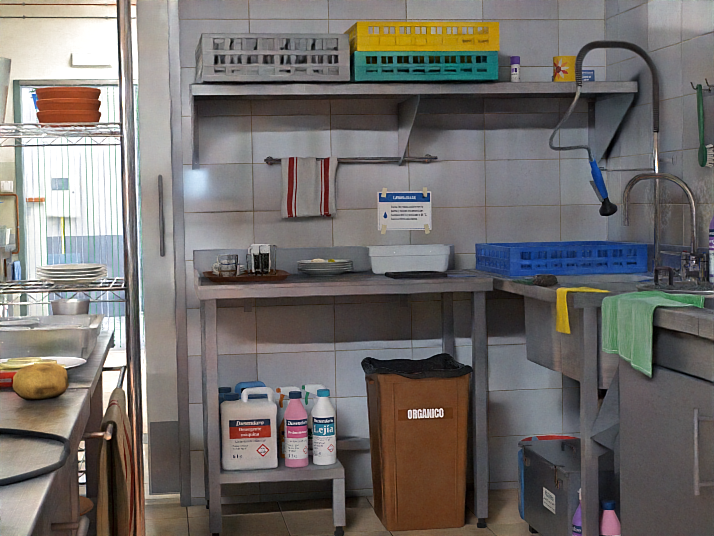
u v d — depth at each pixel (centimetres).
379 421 445.7
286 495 494.8
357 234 494.4
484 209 501.3
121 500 204.1
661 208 453.2
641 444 289.8
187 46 481.7
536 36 501.3
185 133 483.1
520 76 501.1
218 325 488.0
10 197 994.2
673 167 441.5
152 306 500.2
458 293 501.2
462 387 444.4
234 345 489.3
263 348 490.9
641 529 291.2
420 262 478.4
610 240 501.4
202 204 485.2
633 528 296.2
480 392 445.4
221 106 484.6
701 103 407.9
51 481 125.7
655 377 280.4
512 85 454.4
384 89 447.8
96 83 997.9
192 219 484.8
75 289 281.5
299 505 487.1
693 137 424.3
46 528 118.2
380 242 495.8
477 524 448.8
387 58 441.7
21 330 218.5
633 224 480.5
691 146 426.1
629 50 435.4
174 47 480.3
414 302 498.8
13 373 191.8
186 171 483.7
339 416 496.5
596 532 367.2
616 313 297.3
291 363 492.8
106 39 999.6
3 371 193.4
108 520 205.1
